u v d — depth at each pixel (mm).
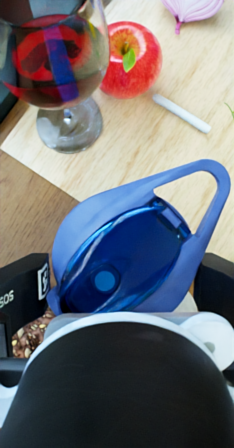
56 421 60
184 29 450
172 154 437
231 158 440
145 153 436
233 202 437
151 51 371
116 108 438
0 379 111
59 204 429
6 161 429
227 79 448
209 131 442
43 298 183
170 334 89
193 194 435
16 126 431
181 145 439
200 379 75
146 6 450
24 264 180
